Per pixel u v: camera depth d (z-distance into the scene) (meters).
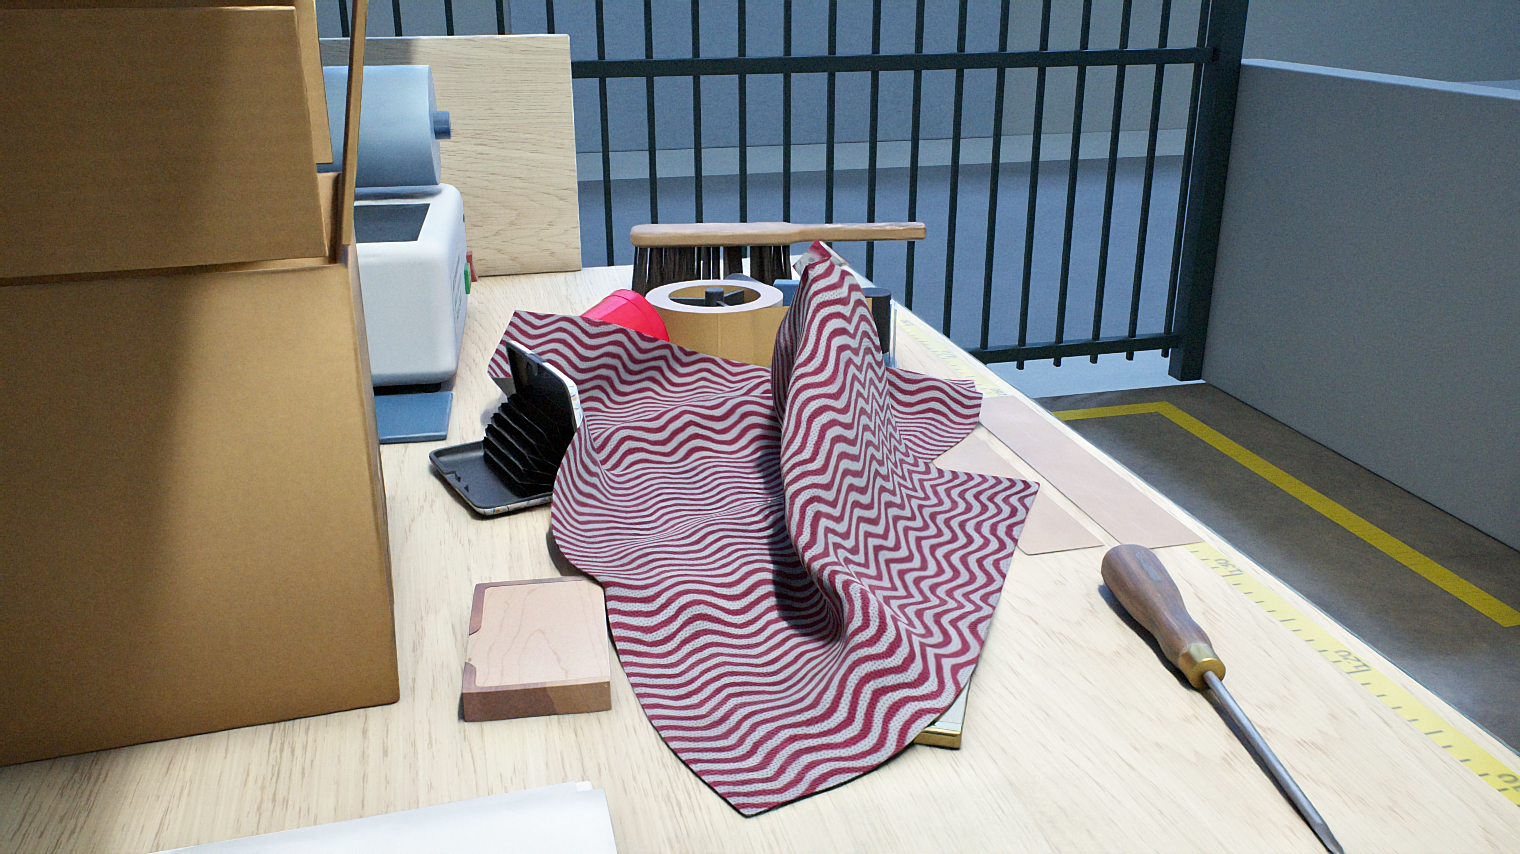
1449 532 2.707
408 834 0.457
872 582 0.628
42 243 0.452
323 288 0.491
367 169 1.031
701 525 0.706
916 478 0.780
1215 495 2.894
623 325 0.926
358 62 0.468
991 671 0.584
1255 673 0.582
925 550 0.692
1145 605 0.608
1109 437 3.243
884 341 1.029
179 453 0.495
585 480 0.750
